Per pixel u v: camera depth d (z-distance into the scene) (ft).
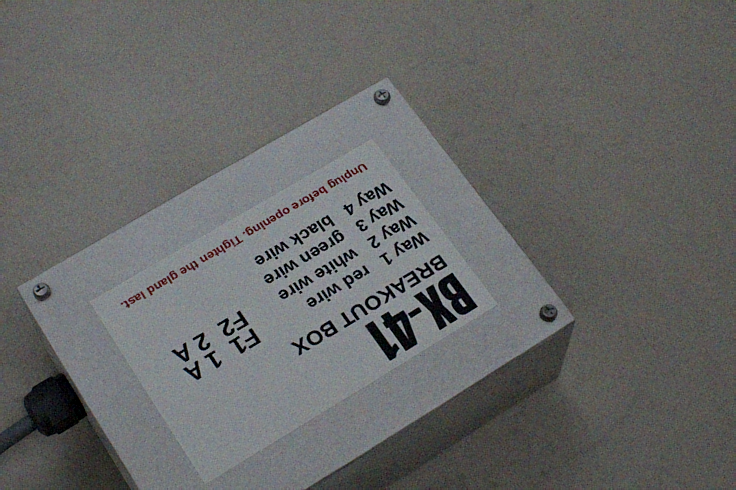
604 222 2.587
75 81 2.710
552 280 2.540
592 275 2.544
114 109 2.684
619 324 2.506
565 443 2.417
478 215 2.330
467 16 2.767
